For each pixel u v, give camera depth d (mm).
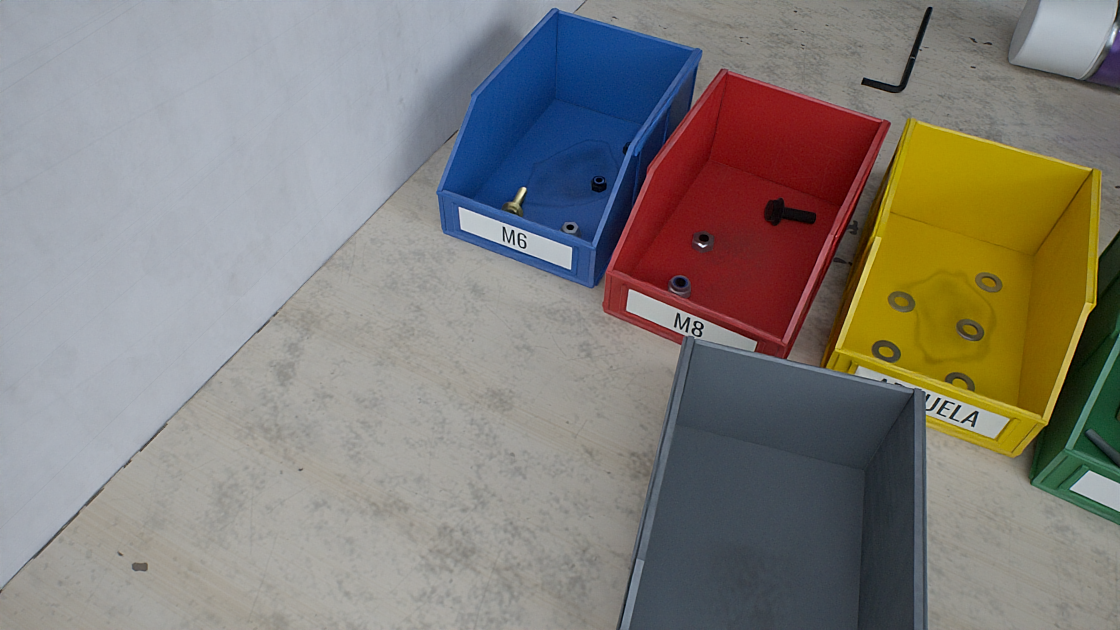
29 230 316
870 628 346
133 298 376
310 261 490
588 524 397
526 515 399
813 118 508
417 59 512
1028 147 596
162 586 371
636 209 453
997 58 670
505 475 413
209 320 429
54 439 365
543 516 399
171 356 413
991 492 415
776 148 536
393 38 481
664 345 469
